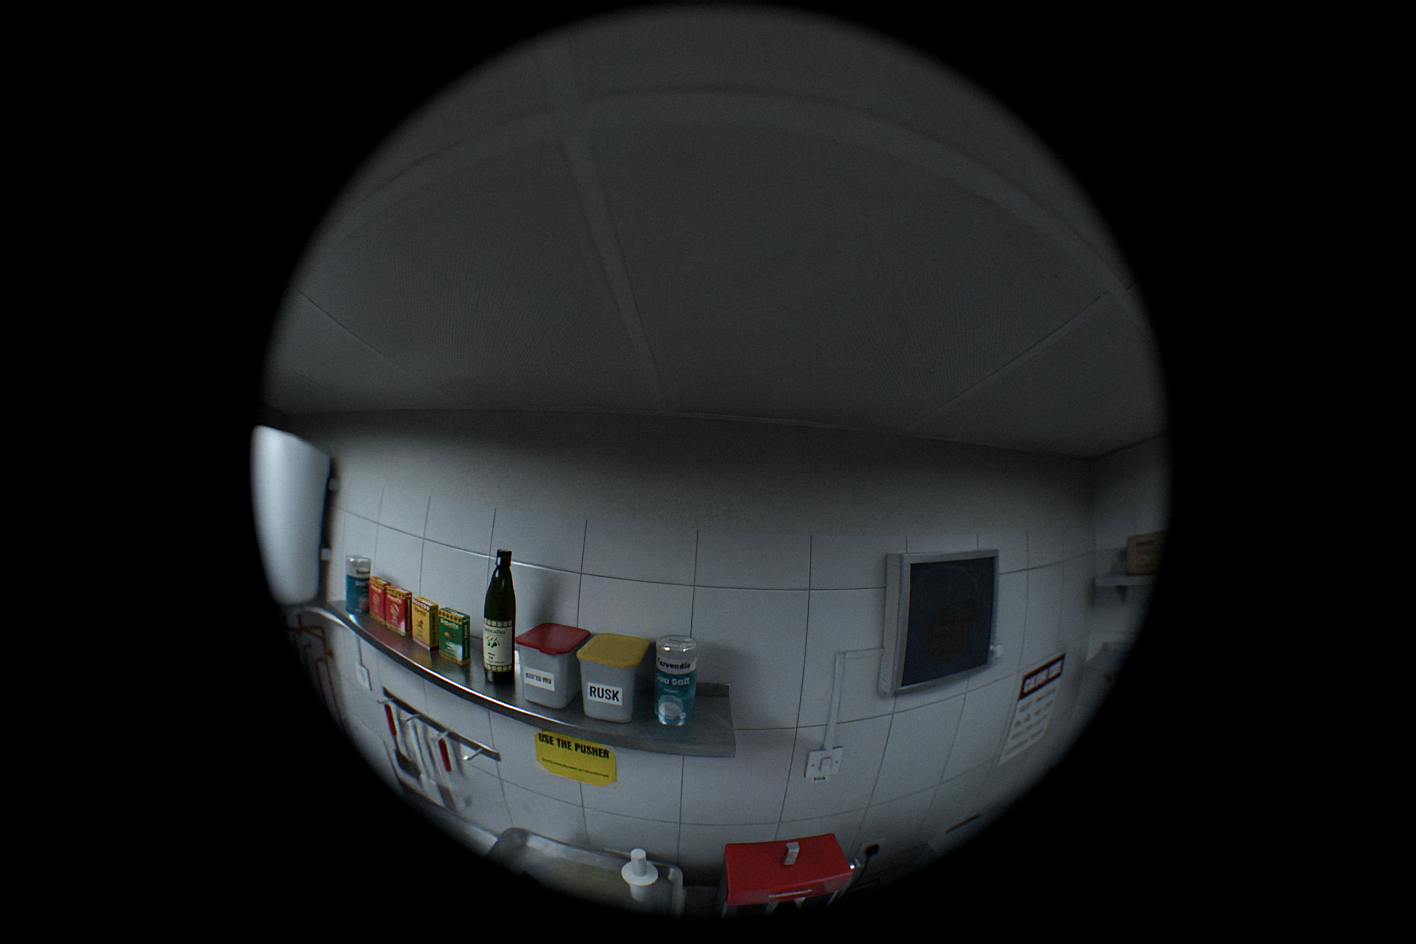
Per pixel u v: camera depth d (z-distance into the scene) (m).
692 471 0.647
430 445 0.649
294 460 0.376
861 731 0.490
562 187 0.180
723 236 0.236
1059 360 0.285
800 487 0.642
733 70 0.095
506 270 0.263
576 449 0.654
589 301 0.326
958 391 0.445
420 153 0.101
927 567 0.533
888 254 0.227
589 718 0.382
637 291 0.311
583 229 0.226
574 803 0.418
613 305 0.334
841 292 0.288
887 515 0.628
